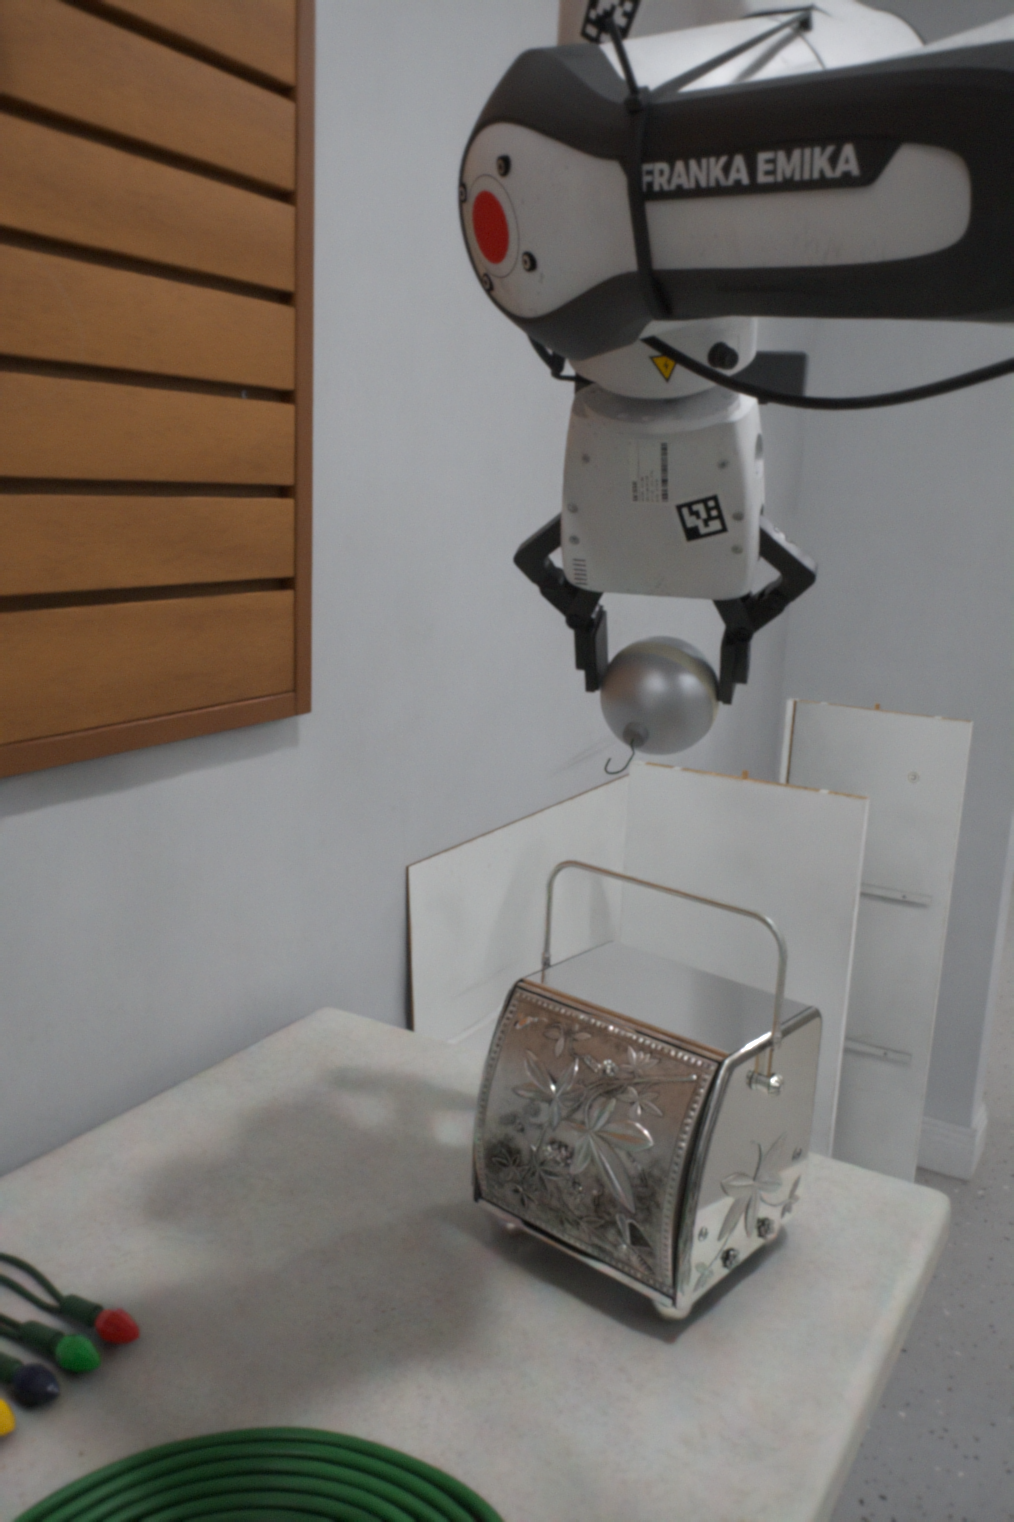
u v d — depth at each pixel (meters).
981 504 2.114
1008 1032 2.973
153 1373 0.690
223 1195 0.862
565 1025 0.776
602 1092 0.744
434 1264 0.796
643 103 0.358
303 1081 1.028
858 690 2.274
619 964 0.846
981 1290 1.997
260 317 0.984
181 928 1.037
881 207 0.312
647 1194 0.716
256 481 1.008
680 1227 0.715
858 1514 1.548
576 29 0.490
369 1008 1.298
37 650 0.847
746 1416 0.677
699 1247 0.720
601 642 0.696
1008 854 2.209
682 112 0.352
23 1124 0.922
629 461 0.601
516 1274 0.790
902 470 2.169
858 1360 0.724
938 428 2.128
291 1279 0.776
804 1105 0.797
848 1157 2.123
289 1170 0.897
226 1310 0.744
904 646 2.219
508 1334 0.734
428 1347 0.720
